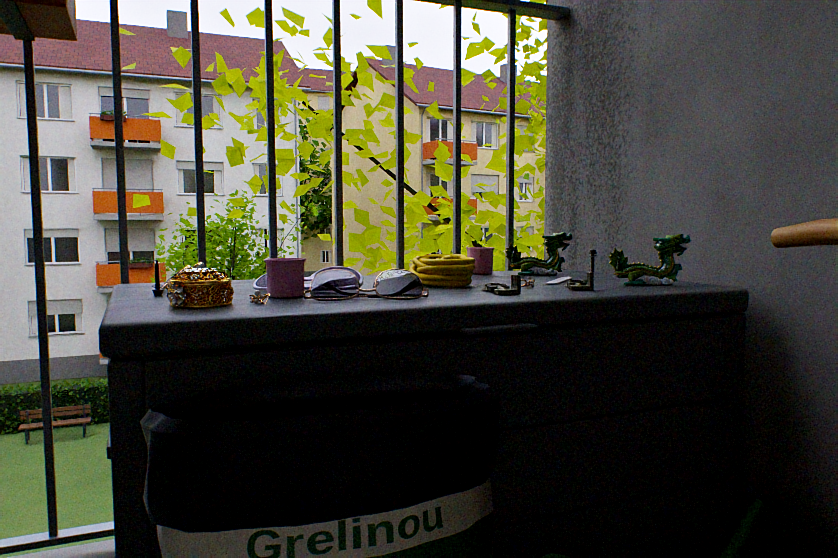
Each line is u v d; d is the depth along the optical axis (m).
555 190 1.349
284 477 0.507
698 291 0.859
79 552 1.051
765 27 0.891
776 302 0.891
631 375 0.826
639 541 0.853
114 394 0.593
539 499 0.786
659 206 1.083
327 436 0.513
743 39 0.924
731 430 0.903
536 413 0.774
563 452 0.794
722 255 0.970
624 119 1.152
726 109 0.954
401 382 0.647
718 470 0.899
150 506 0.508
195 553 0.504
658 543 0.866
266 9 1.078
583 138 1.259
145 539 0.613
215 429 0.496
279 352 0.649
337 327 0.664
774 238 0.780
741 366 0.901
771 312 0.898
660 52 1.069
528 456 0.774
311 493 0.512
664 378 0.848
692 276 1.024
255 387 0.604
